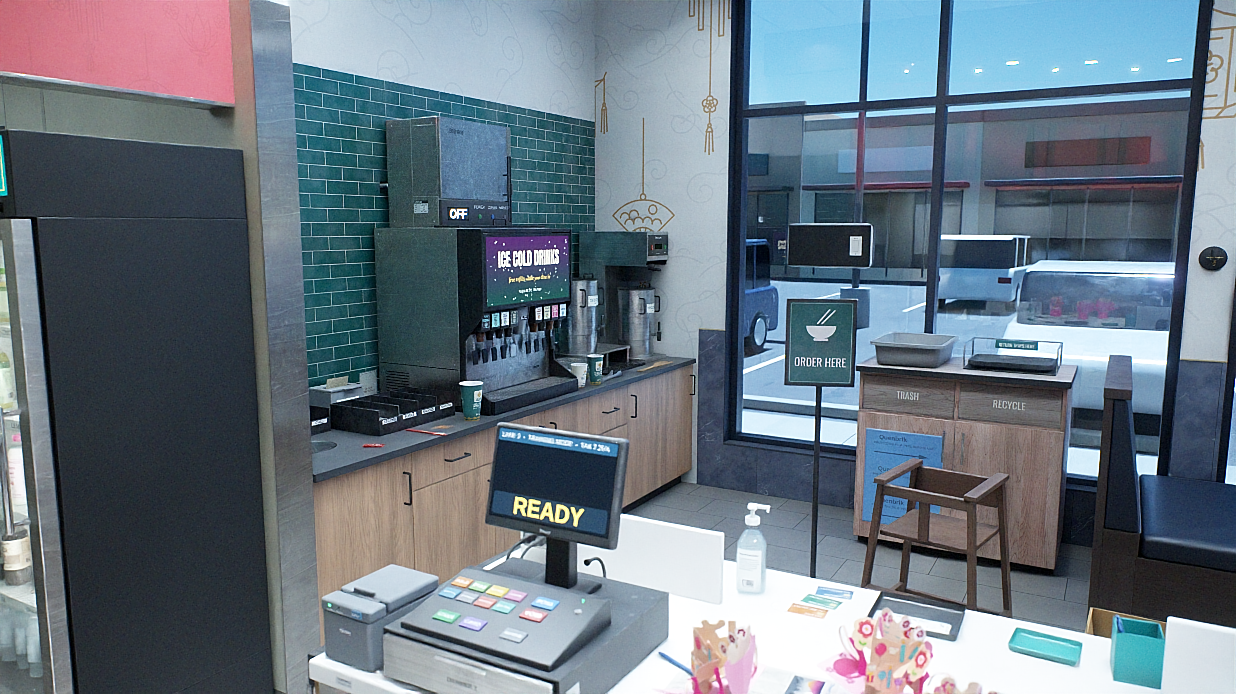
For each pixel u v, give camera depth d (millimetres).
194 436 2738
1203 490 4322
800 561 4621
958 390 4526
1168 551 3655
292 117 2930
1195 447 4533
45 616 2403
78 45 2426
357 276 4293
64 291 2373
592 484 1765
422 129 4212
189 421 2720
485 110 5047
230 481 2862
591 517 1758
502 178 4601
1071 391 4633
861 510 4836
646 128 5882
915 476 3796
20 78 2308
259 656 3010
